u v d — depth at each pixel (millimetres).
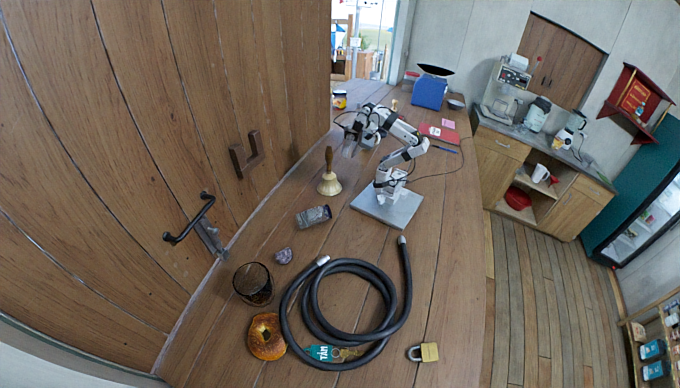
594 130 1385
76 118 127
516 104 1613
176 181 350
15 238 90
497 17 1052
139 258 314
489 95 1521
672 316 887
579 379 1253
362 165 823
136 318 328
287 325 442
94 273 225
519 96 1539
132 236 289
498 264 1815
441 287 559
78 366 160
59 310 166
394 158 552
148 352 363
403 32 1204
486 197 2021
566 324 1523
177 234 395
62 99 96
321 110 818
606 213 1718
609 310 1618
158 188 315
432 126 1086
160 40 178
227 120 412
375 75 4247
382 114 468
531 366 1332
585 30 756
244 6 268
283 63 485
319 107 793
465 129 1161
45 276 141
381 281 557
